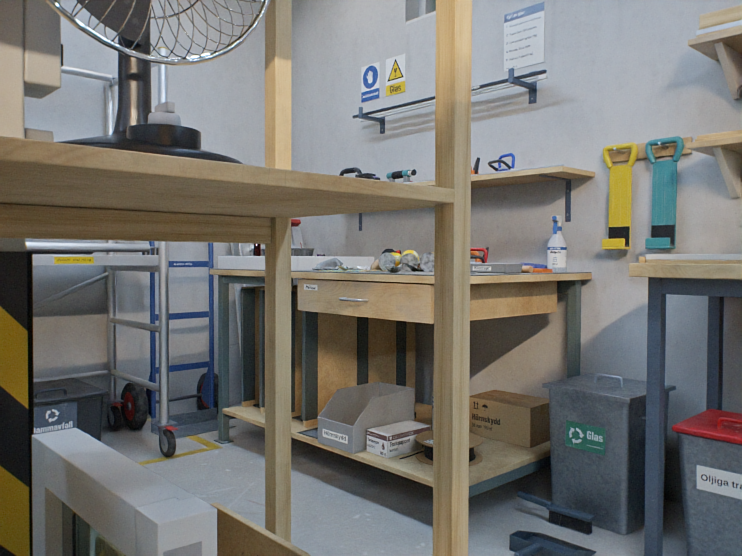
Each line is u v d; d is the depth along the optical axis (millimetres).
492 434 2635
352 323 2985
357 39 3687
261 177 615
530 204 2856
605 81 2591
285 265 1115
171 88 3682
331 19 3856
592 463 2191
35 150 480
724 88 2267
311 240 4029
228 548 985
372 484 2591
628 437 2101
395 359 3182
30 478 918
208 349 3875
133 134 602
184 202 813
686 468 1890
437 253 831
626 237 2486
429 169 3294
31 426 917
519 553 1853
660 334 1889
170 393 3715
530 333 2865
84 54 3354
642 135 2483
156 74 3620
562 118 2734
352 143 3731
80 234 894
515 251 2917
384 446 2390
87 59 3365
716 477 1831
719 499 1830
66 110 3299
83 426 2810
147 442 3168
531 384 2865
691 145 2121
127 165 527
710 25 2107
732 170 2176
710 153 2226
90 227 903
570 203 2707
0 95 887
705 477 1853
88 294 3392
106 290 3455
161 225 974
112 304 3398
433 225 3279
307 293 2601
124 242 3516
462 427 829
